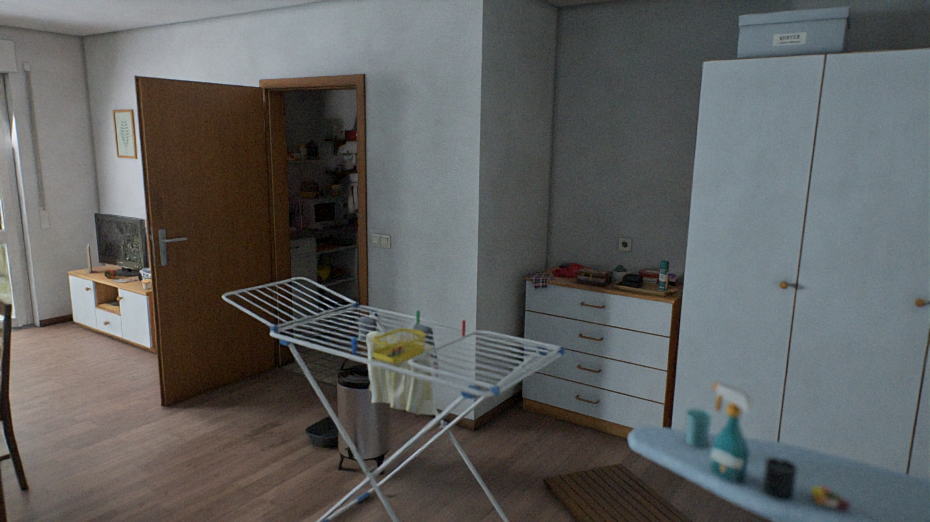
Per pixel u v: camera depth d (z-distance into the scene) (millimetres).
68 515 2841
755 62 2820
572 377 3750
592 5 3802
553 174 4114
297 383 4361
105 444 3482
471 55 3338
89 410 3901
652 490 3032
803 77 2725
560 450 3485
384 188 3822
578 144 3985
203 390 4153
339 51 3862
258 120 4245
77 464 3272
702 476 1564
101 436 3572
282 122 4414
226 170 4091
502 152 3594
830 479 1550
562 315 3725
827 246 2769
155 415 3842
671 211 3718
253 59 4317
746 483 1523
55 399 4054
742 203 2937
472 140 3414
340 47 3853
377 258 3942
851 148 2666
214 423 3746
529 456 3413
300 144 5538
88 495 2996
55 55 5374
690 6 3494
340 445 3198
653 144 3719
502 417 3882
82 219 5705
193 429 3667
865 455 2810
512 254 3835
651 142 3724
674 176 3678
